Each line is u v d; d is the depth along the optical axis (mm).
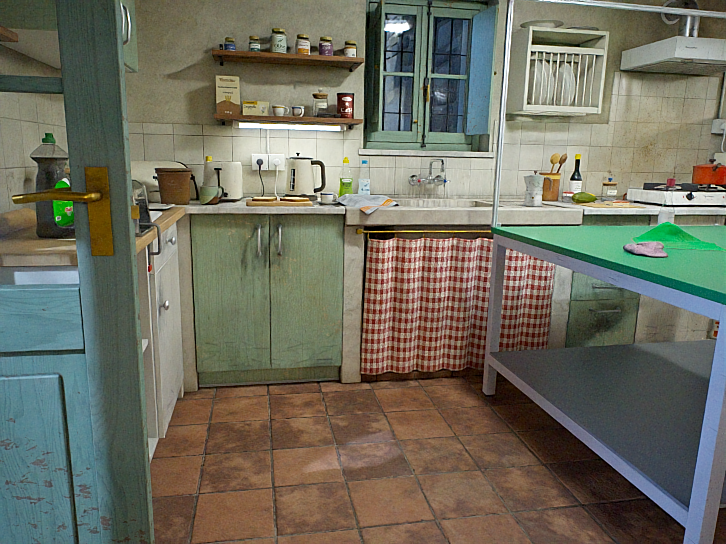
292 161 2770
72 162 969
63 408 1065
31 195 914
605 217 2802
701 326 3047
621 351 2620
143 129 2849
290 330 2626
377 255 2576
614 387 2199
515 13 3080
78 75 943
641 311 2957
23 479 1075
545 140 3256
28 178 1842
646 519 1751
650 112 3339
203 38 2819
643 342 3000
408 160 3133
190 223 2458
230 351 2594
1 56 1684
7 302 998
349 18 2927
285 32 2885
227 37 2734
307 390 2659
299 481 1914
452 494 1860
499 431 2298
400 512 1759
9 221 1495
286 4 2857
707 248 1985
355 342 2709
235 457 2058
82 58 938
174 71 2828
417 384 2757
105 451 1088
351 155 3069
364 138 3223
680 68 3112
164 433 1985
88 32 932
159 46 2790
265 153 2983
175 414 2385
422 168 3157
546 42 3146
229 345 2588
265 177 3010
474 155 3183
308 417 2392
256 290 2556
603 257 1757
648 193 3071
